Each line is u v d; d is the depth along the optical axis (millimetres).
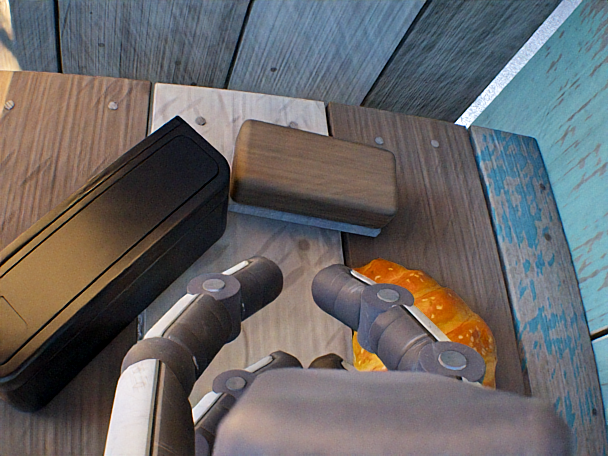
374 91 498
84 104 316
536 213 398
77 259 223
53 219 227
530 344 343
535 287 366
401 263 338
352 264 327
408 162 376
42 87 312
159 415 106
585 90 382
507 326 344
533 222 392
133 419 104
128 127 319
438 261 348
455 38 436
